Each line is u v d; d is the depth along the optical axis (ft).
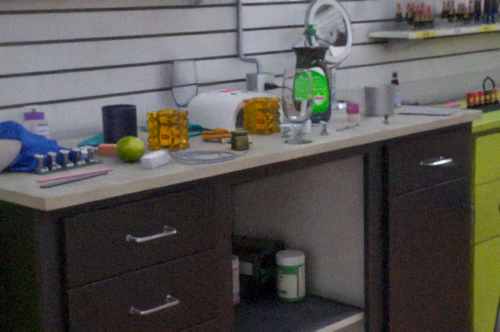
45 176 6.334
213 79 9.209
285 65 9.932
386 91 8.836
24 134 6.884
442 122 8.629
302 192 8.802
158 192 6.415
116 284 6.159
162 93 8.764
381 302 8.434
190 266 6.616
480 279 10.492
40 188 5.942
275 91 9.865
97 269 6.034
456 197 9.012
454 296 9.175
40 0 7.736
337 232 8.570
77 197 5.813
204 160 6.724
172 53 8.798
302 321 8.171
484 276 10.547
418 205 8.571
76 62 8.047
